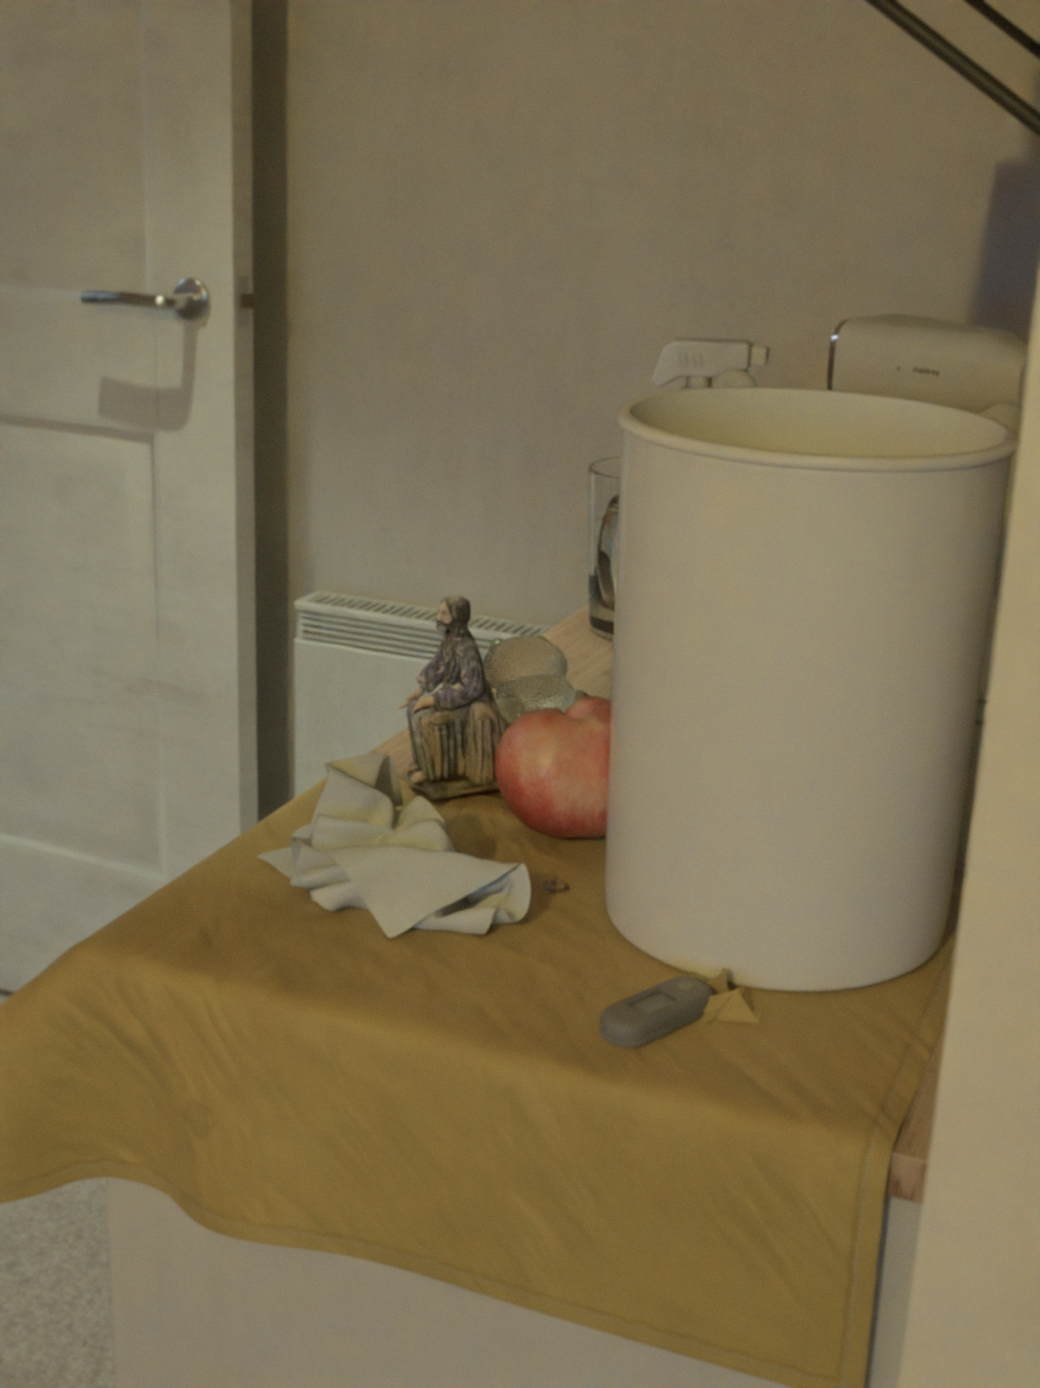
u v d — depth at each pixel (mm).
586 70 2099
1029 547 458
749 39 2018
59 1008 923
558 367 2216
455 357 2265
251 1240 908
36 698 2436
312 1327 942
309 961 923
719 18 2024
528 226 2180
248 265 2151
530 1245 855
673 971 927
